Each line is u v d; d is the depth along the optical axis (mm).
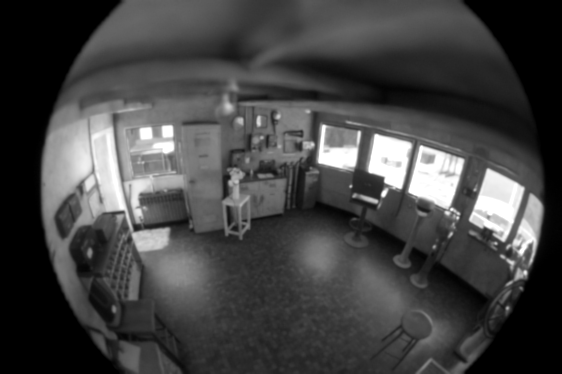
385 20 193
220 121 3357
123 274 1670
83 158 1479
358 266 2972
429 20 148
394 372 1336
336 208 4593
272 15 226
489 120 425
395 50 300
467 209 2376
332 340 1815
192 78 466
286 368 1490
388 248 3412
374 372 1390
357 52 366
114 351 651
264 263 2929
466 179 2363
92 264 1165
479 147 2061
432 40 202
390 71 470
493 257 1898
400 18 174
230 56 473
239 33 300
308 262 3023
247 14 221
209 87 960
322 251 3292
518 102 202
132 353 761
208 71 478
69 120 500
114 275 1438
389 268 2919
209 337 1704
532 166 273
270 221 4054
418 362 1373
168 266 2563
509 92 203
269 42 357
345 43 322
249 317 2038
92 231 1327
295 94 1204
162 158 4984
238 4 187
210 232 3501
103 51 201
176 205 3376
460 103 513
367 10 142
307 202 4539
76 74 210
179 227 3508
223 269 2711
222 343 1669
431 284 2516
